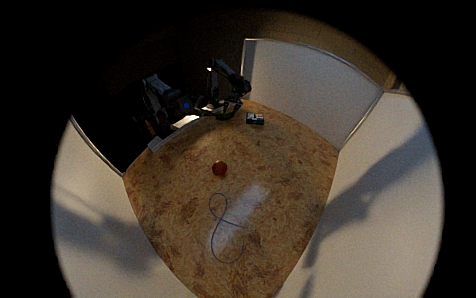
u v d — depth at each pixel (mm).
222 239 413
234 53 634
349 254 187
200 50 586
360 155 338
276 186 511
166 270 321
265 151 585
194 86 1555
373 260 108
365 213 200
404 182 73
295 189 516
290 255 410
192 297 298
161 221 409
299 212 477
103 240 122
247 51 353
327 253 274
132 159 1444
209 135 606
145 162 512
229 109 755
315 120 672
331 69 218
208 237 411
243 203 470
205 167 518
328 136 700
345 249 211
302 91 525
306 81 429
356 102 300
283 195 498
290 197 498
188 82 1477
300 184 529
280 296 311
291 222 458
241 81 387
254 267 386
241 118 701
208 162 529
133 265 187
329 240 306
